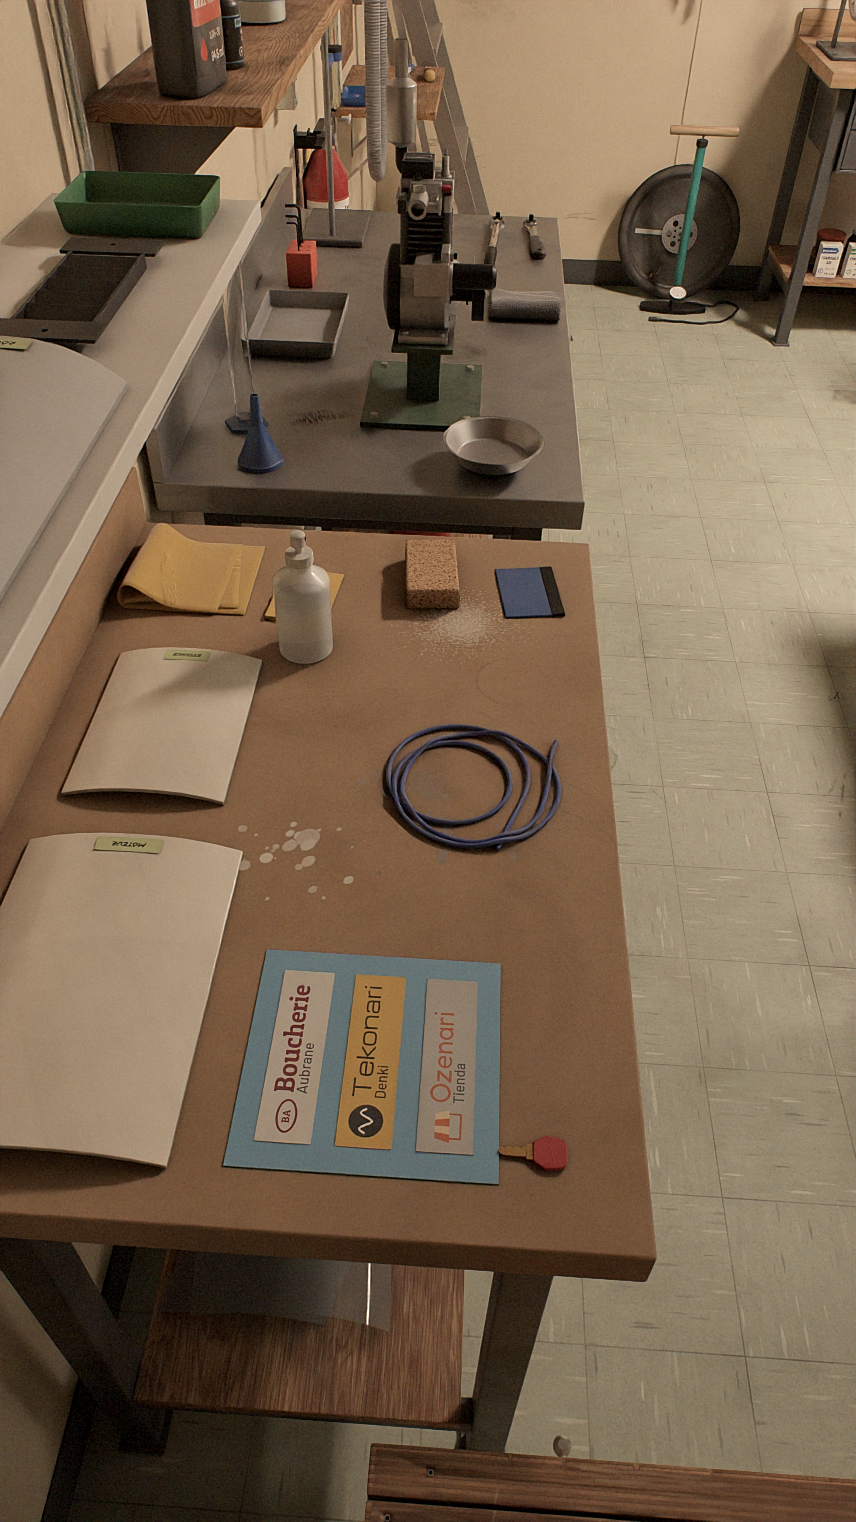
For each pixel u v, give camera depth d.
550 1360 1.481
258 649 1.183
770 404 3.645
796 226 4.218
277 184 2.151
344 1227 0.726
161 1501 1.356
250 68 1.272
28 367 0.708
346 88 3.018
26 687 1.020
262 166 2.081
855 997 1.919
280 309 1.879
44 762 1.048
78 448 0.677
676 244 4.190
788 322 3.942
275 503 1.454
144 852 0.939
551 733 1.091
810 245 3.749
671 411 3.595
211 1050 0.822
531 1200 0.741
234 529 1.361
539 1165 0.756
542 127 4.028
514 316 1.855
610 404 3.626
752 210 4.187
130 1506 1.352
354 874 0.951
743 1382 1.465
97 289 0.867
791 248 4.141
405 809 1.010
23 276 0.910
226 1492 1.364
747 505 3.158
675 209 4.140
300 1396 1.250
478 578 1.290
